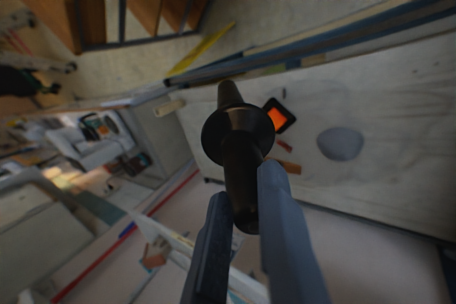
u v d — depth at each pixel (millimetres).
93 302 828
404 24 444
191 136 1042
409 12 431
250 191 104
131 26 2060
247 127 157
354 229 779
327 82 538
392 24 447
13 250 914
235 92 243
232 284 530
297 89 590
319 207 826
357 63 486
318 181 728
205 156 1070
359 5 1055
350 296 618
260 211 84
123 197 1429
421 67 441
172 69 1262
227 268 98
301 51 555
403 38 823
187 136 1068
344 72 507
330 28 977
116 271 912
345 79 513
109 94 3184
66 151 1135
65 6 826
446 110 458
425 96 460
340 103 548
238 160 125
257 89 665
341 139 574
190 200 1191
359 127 555
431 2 418
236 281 498
